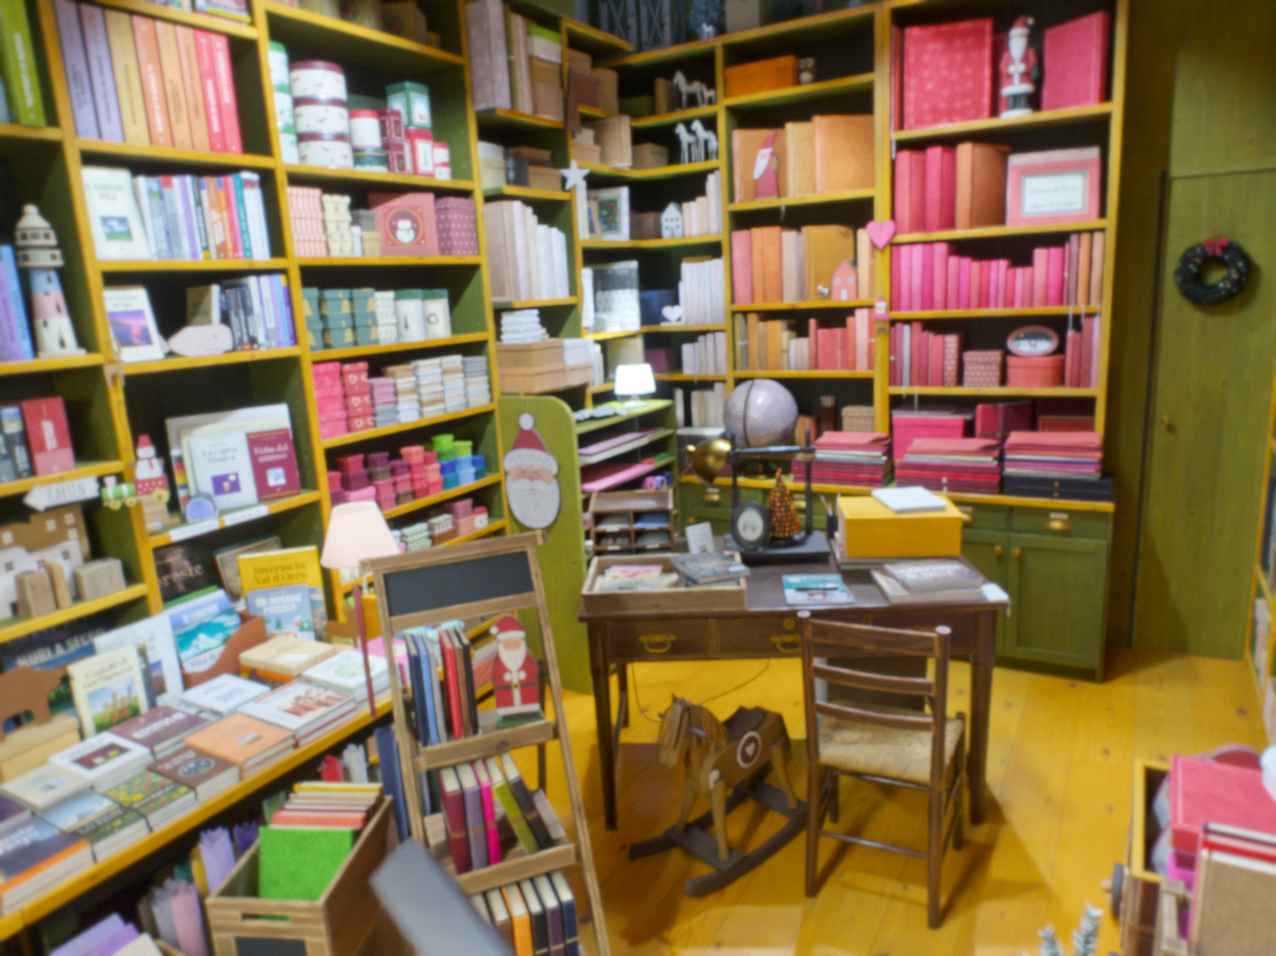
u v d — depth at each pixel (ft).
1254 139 10.861
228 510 8.961
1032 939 7.430
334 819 6.400
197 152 8.129
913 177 12.286
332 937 5.755
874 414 13.237
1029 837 8.778
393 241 10.697
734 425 13.439
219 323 8.696
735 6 13.010
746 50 13.608
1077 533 11.604
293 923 5.670
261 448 9.240
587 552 12.224
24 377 7.813
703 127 14.515
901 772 7.556
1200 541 12.199
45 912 5.525
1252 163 10.926
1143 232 11.695
